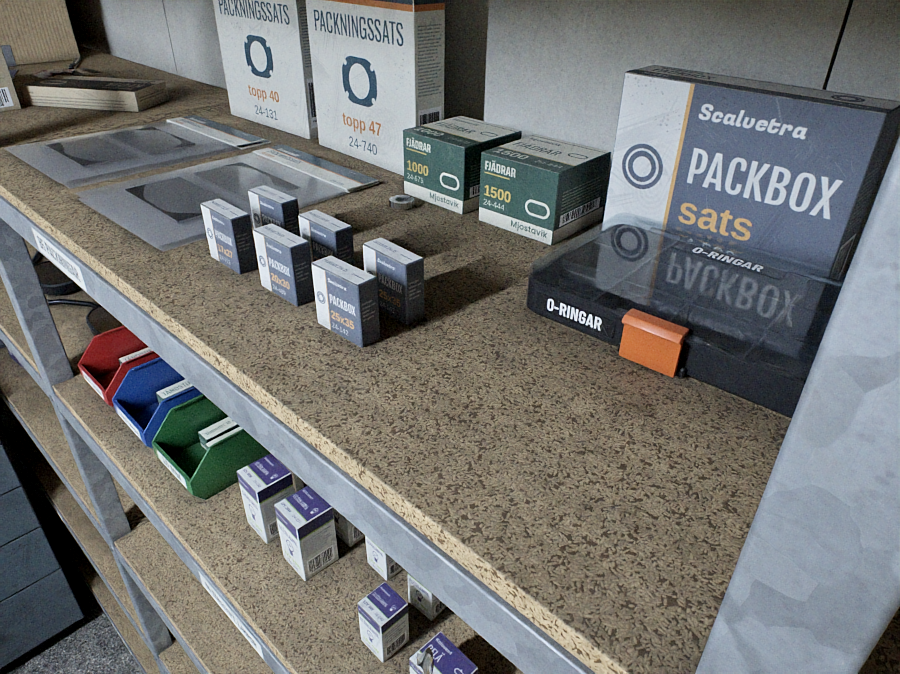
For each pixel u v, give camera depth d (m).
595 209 0.639
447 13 0.772
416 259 0.457
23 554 1.699
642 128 0.552
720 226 0.536
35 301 0.936
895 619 0.277
